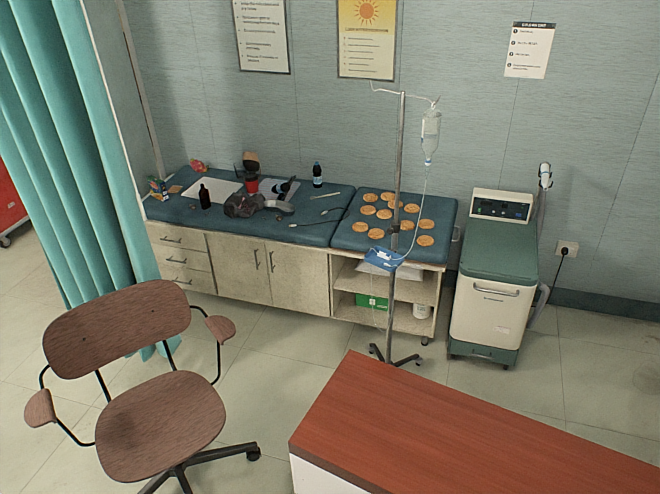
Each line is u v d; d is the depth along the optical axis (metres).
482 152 2.780
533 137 2.651
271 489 2.274
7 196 3.805
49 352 1.875
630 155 2.557
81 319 1.957
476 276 2.411
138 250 2.116
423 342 2.942
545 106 2.545
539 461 1.756
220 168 3.389
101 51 2.831
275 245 2.800
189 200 3.018
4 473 2.372
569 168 2.687
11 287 3.502
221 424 1.954
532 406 2.593
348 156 3.045
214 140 3.273
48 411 1.717
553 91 2.494
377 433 1.863
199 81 3.058
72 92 1.799
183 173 3.309
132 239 2.070
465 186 2.927
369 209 2.847
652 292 2.956
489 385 2.708
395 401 1.976
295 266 2.845
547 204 2.840
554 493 1.663
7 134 1.942
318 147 3.072
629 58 2.317
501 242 2.588
